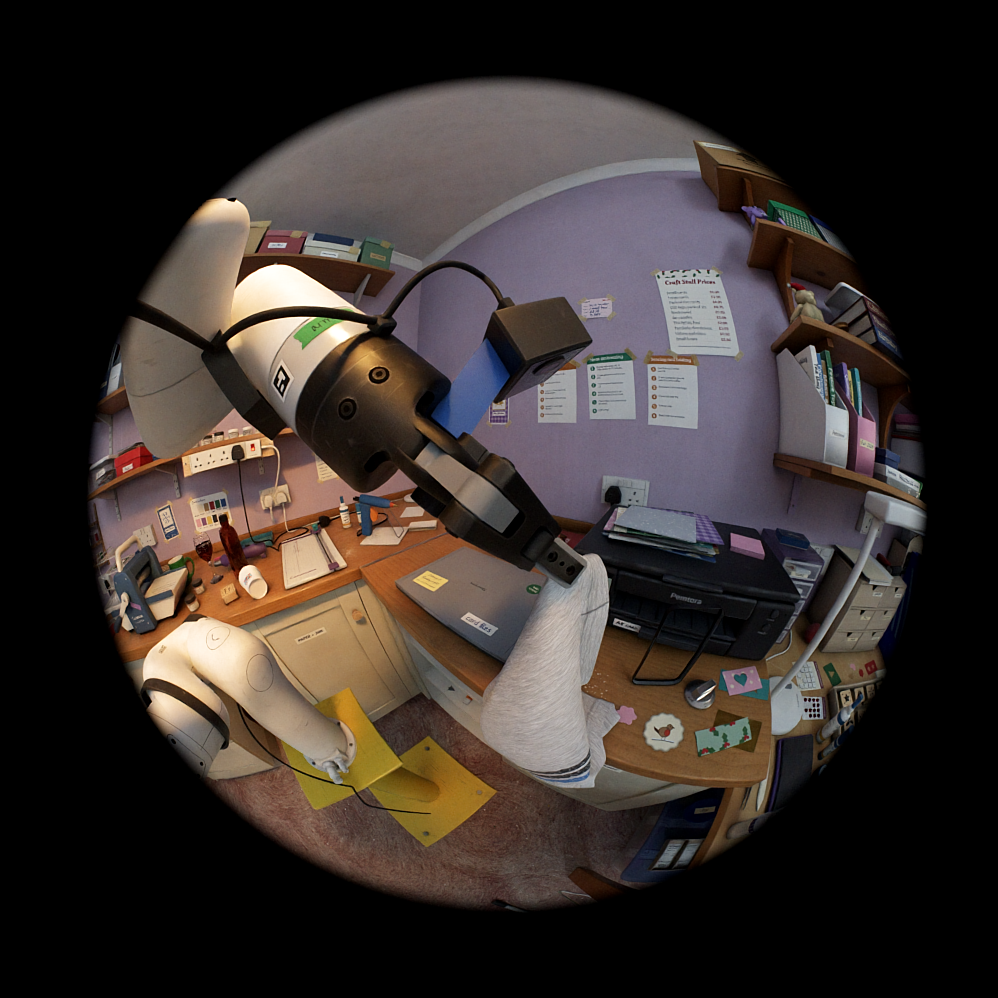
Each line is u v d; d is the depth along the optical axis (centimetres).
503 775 47.0
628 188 25.8
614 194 30.5
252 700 7.9
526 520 7.8
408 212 50.4
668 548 33.7
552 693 12.8
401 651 68.7
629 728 16.9
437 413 10.4
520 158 23.9
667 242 32.1
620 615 33.7
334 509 95.5
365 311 84.9
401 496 126.3
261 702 9.0
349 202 30.2
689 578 25.8
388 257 65.7
